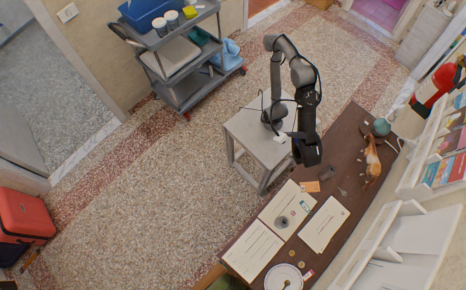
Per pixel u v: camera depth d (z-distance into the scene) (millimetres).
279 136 705
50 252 1453
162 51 1542
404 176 599
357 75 2194
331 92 2092
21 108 2058
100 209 1626
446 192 431
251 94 2074
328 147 982
